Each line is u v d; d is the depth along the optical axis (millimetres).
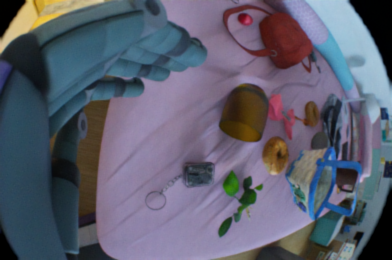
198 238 284
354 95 614
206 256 295
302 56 293
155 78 97
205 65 284
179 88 270
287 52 294
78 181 69
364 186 636
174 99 267
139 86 104
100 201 231
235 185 286
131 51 56
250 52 326
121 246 231
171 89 265
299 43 275
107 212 230
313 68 469
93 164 702
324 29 352
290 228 407
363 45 264
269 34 310
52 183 50
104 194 232
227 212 307
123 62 72
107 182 234
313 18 327
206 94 288
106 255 477
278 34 288
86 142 691
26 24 351
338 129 501
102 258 468
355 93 600
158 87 258
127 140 242
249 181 290
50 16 518
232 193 288
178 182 270
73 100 65
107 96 89
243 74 314
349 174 409
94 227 513
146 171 252
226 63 303
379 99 489
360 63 433
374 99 334
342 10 200
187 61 58
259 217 339
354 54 420
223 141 301
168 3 263
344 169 444
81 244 443
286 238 1273
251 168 326
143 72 87
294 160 366
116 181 235
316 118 410
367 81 505
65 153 66
